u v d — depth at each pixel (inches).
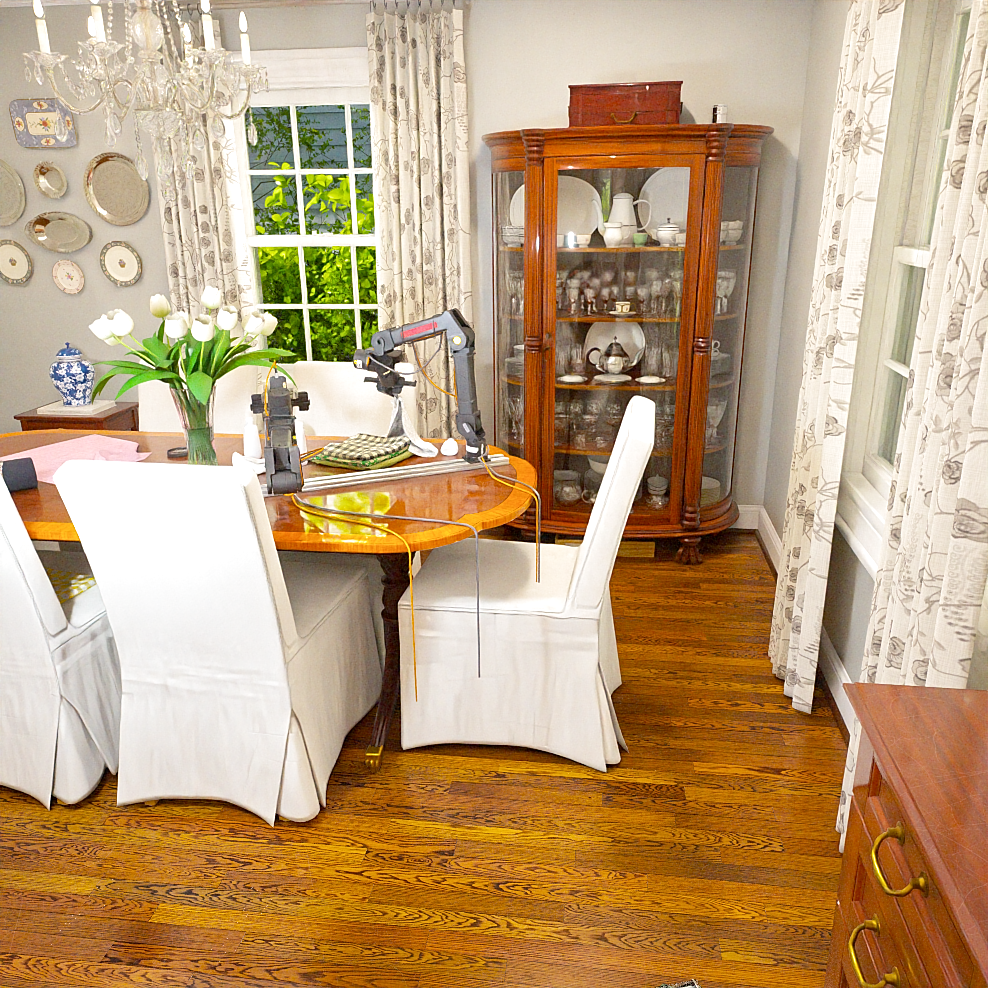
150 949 73.37
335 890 79.28
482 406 163.78
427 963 71.55
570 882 79.82
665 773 94.86
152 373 92.14
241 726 86.15
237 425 128.61
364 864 82.33
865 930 42.58
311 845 84.88
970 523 58.58
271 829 87.15
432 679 96.04
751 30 137.56
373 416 124.54
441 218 149.93
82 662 90.29
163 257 162.93
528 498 92.44
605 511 86.76
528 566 101.53
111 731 94.95
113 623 84.37
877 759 38.49
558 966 71.11
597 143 129.73
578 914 76.24
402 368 123.90
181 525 75.59
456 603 93.06
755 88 140.11
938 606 63.22
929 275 66.47
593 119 131.59
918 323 67.94
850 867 44.92
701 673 114.91
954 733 39.40
